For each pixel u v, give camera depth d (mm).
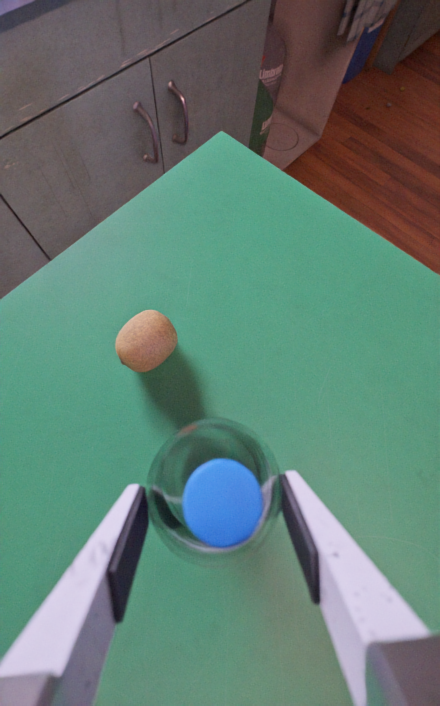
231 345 273
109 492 228
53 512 222
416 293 302
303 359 272
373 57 1715
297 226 321
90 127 567
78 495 226
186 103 645
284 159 1360
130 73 555
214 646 202
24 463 231
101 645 63
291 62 1287
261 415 254
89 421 244
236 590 213
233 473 72
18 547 214
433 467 248
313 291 296
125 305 280
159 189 327
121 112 593
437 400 267
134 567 82
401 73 1793
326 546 68
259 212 324
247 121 908
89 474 232
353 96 1699
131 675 195
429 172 1537
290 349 275
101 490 228
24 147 507
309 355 274
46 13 416
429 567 224
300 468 242
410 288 303
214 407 254
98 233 304
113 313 276
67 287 282
